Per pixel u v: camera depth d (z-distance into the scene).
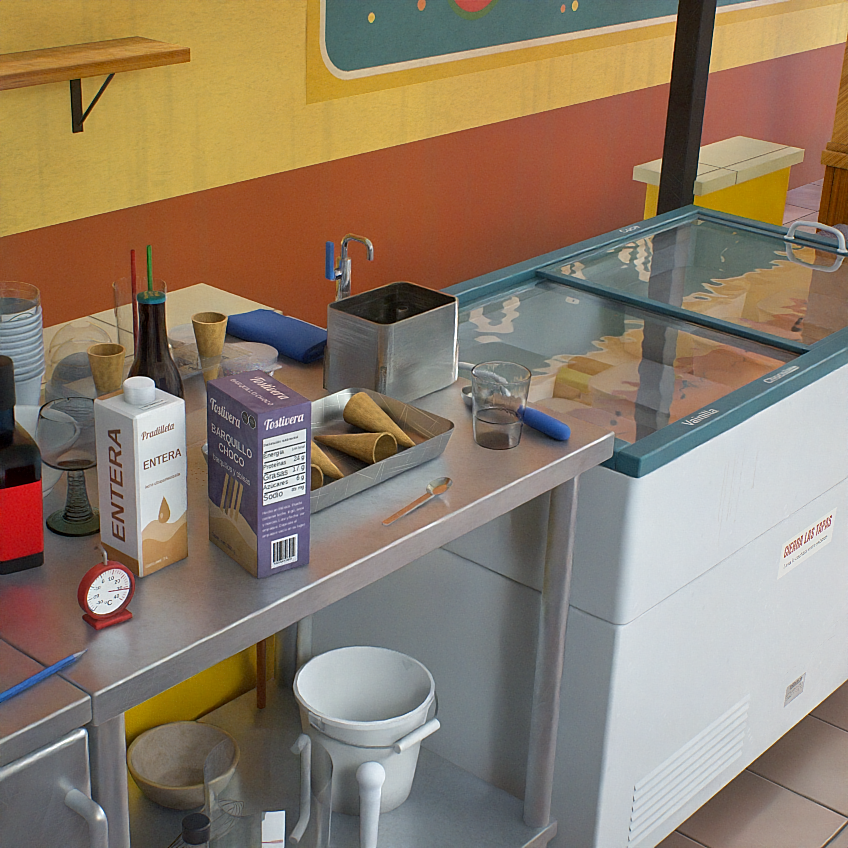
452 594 2.455
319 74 4.388
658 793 2.528
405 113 4.725
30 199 3.756
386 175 4.743
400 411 2.078
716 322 2.674
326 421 2.084
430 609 2.499
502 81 5.047
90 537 1.775
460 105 4.917
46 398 2.067
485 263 5.274
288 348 2.301
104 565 1.584
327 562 1.744
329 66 4.409
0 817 1.439
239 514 1.702
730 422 2.313
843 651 3.014
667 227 3.201
